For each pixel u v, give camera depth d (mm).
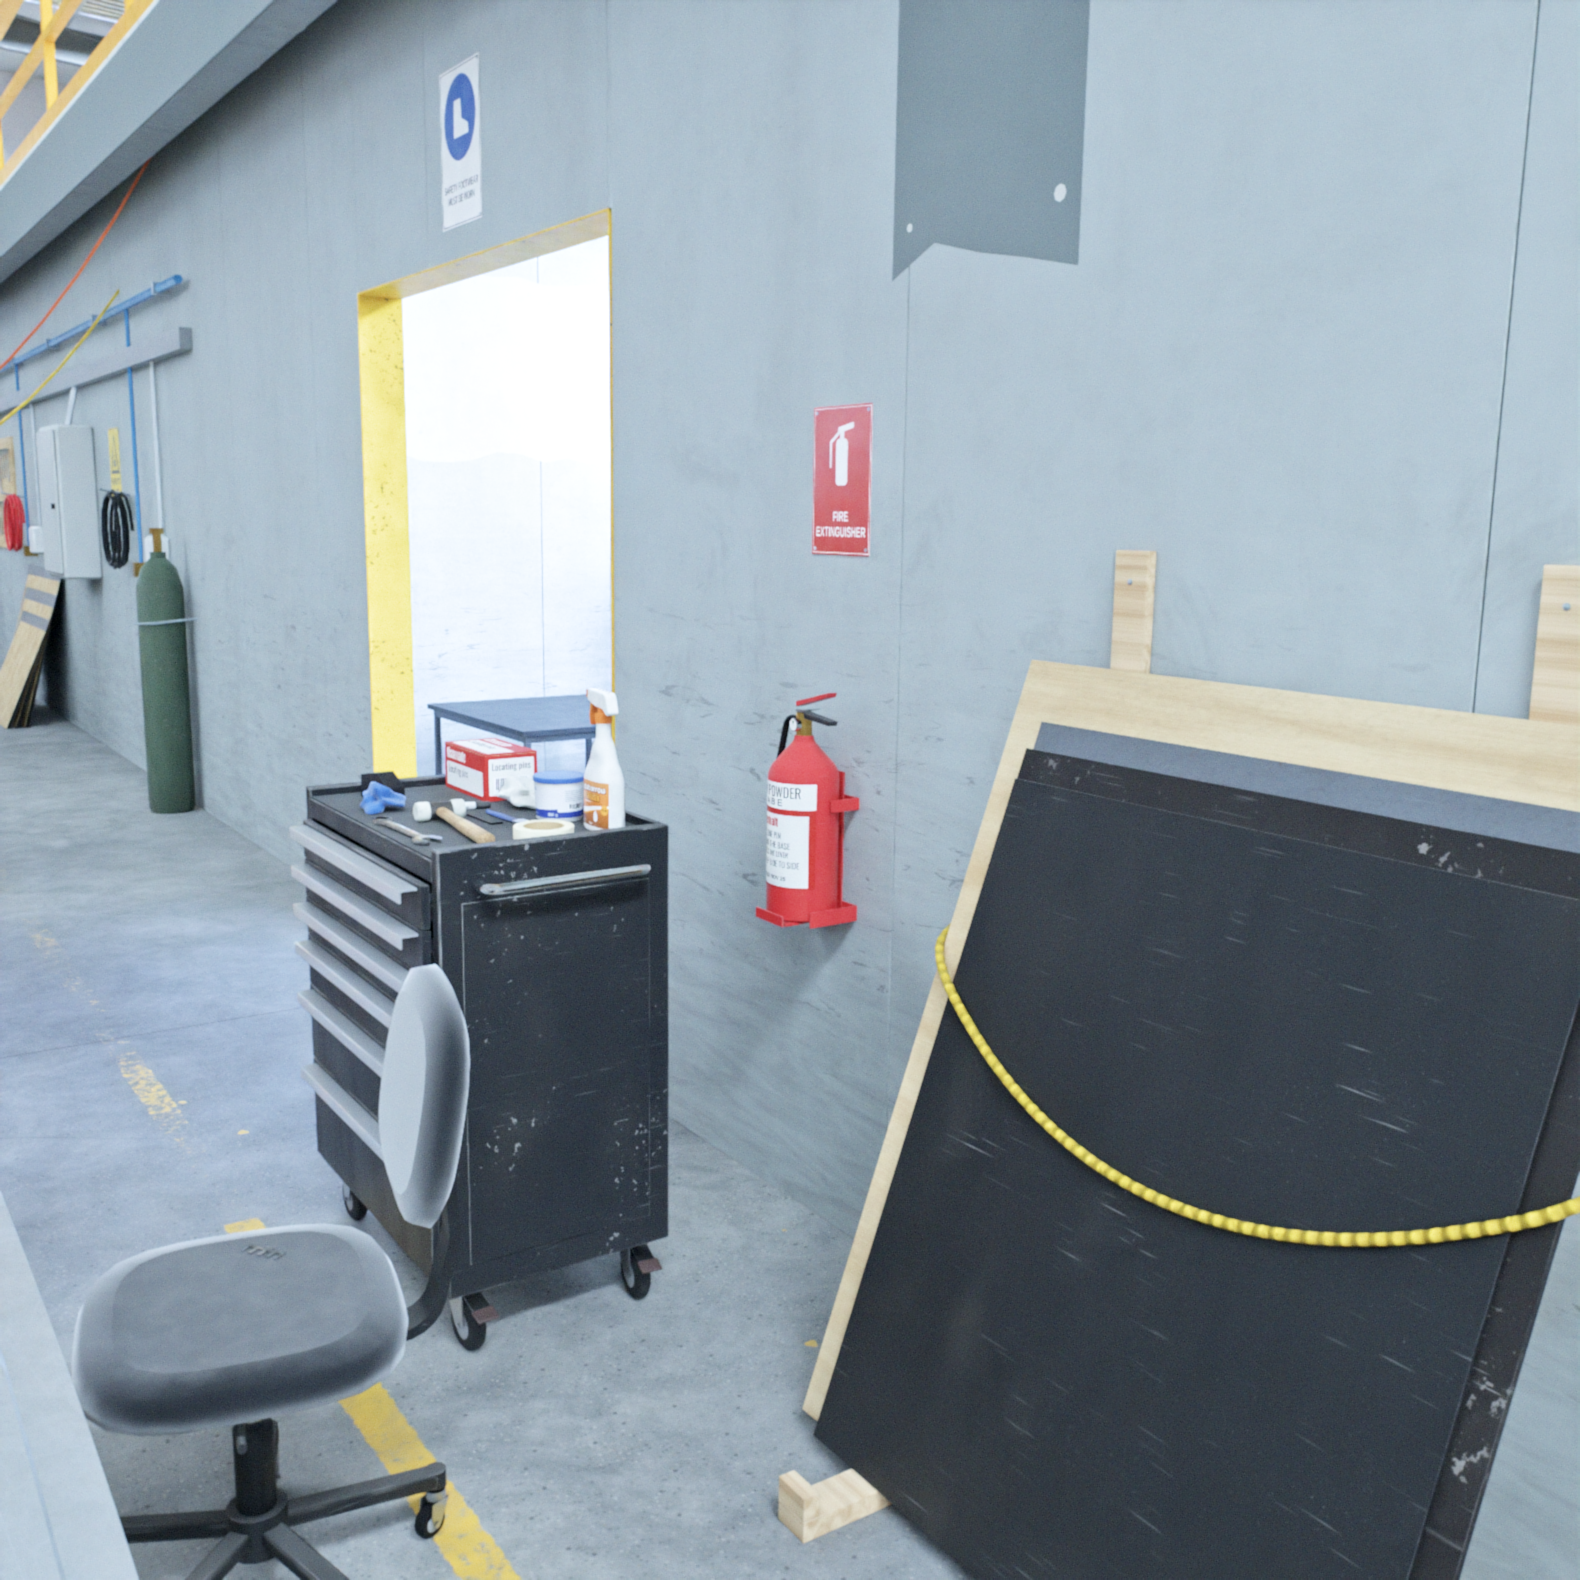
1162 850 2278
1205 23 2258
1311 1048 1999
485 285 6819
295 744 6453
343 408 5576
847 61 2966
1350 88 2069
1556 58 1837
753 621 3419
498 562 7056
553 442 7118
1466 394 1970
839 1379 2519
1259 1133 2026
